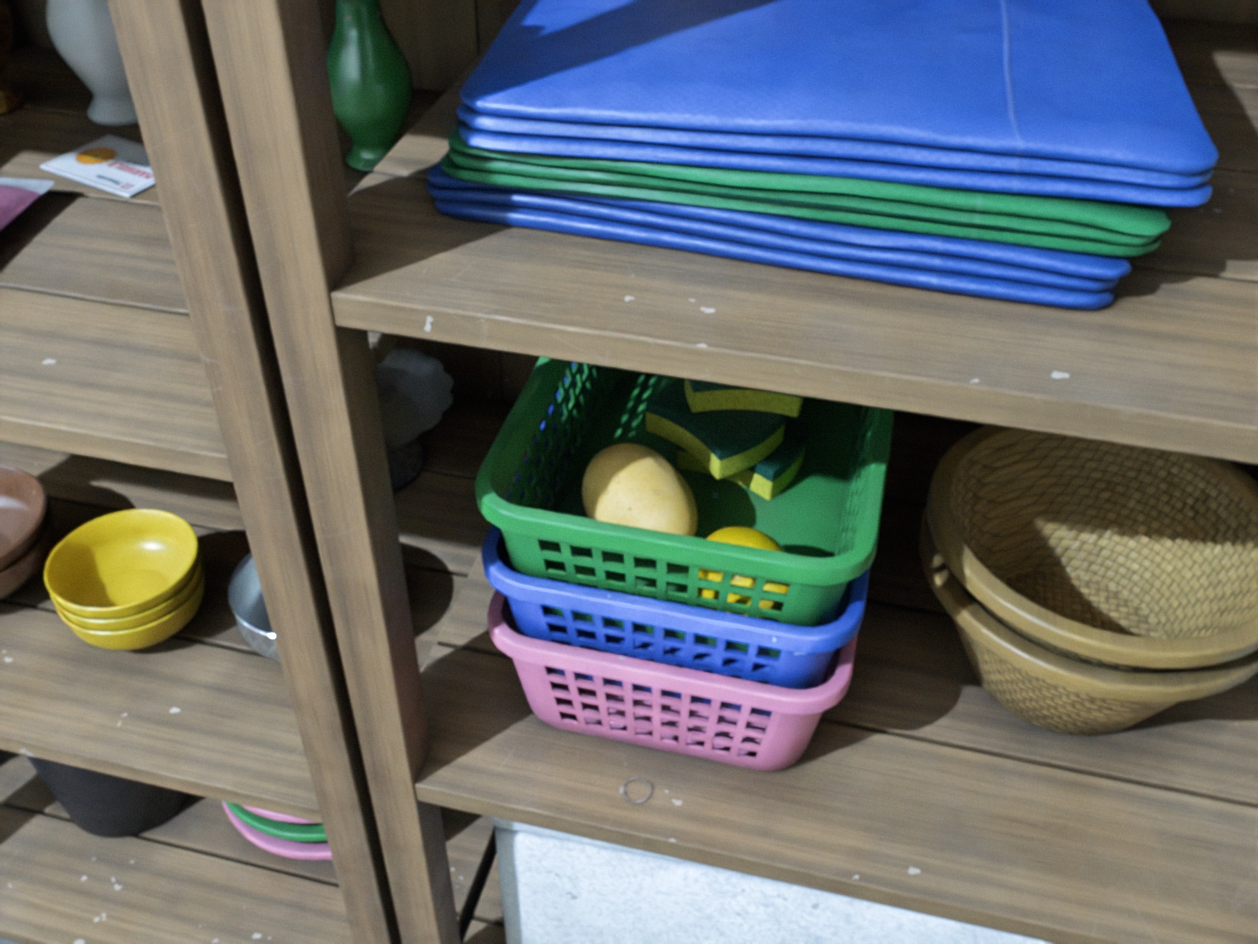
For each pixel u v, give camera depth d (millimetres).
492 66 618
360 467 658
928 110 567
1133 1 699
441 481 1189
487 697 903
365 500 672
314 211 557
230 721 958
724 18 656
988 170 557
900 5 684
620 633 780
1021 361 545
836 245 592
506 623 833
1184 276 604
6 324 781
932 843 809
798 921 954
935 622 965
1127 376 536
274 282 588
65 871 1244
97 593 1014
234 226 577
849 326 566
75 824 1287
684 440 892
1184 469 898
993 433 905
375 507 688
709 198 594
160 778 925
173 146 552
